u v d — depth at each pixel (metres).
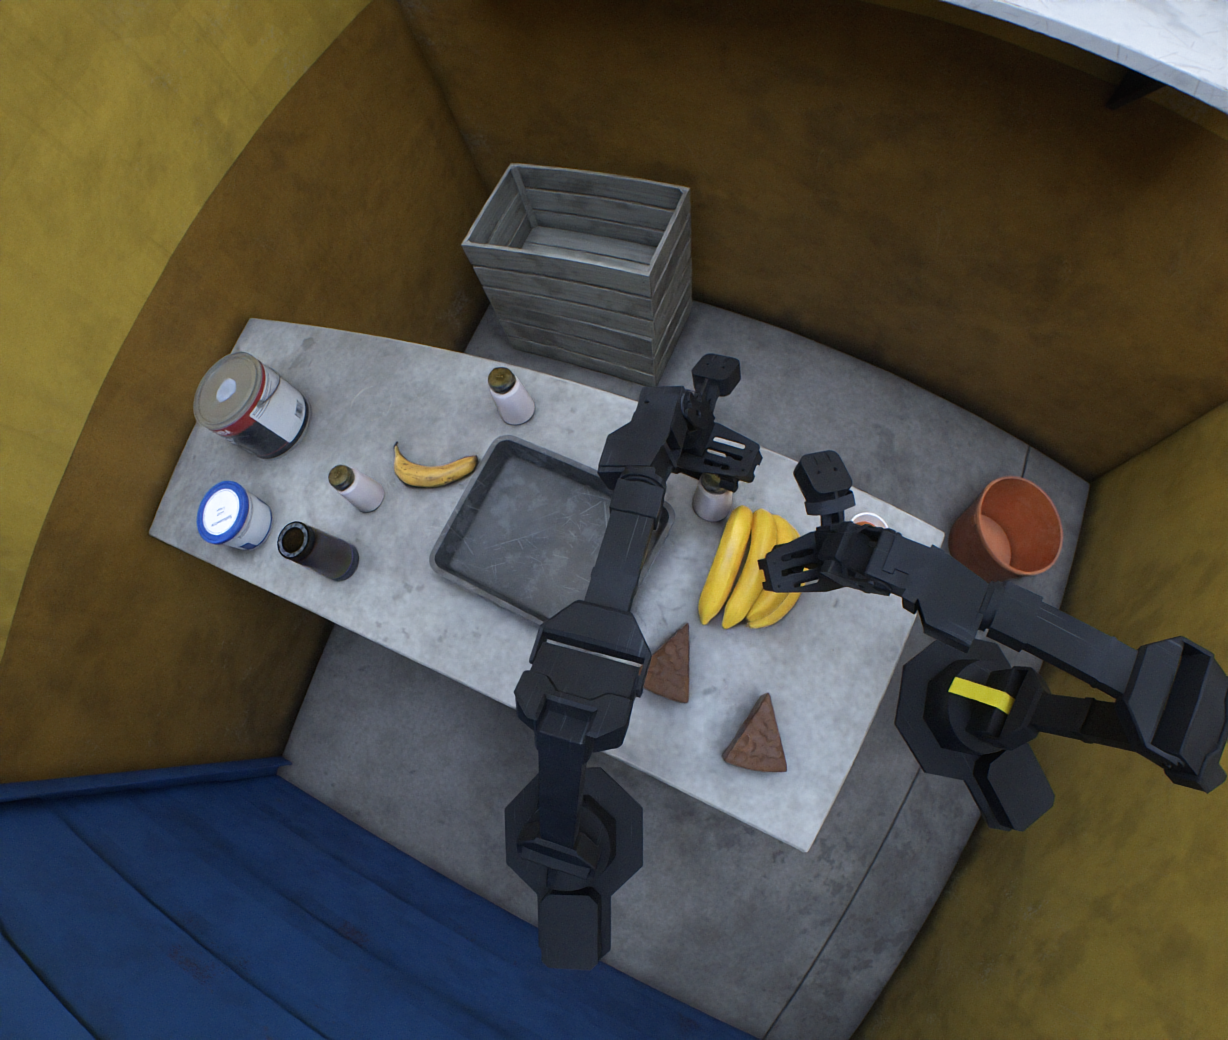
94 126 0.529
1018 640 0.376
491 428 0.895
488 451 0.845
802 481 0.526
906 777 1.460
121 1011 0.733
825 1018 1.520
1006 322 0.958
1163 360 0.700
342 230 1.103
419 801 1.869
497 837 1.799
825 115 0.717
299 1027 0.900
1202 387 0.667
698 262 1.402
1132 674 0.314
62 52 0.405
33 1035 0.594
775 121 0.794
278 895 1.277
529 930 1.722
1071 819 0.977
